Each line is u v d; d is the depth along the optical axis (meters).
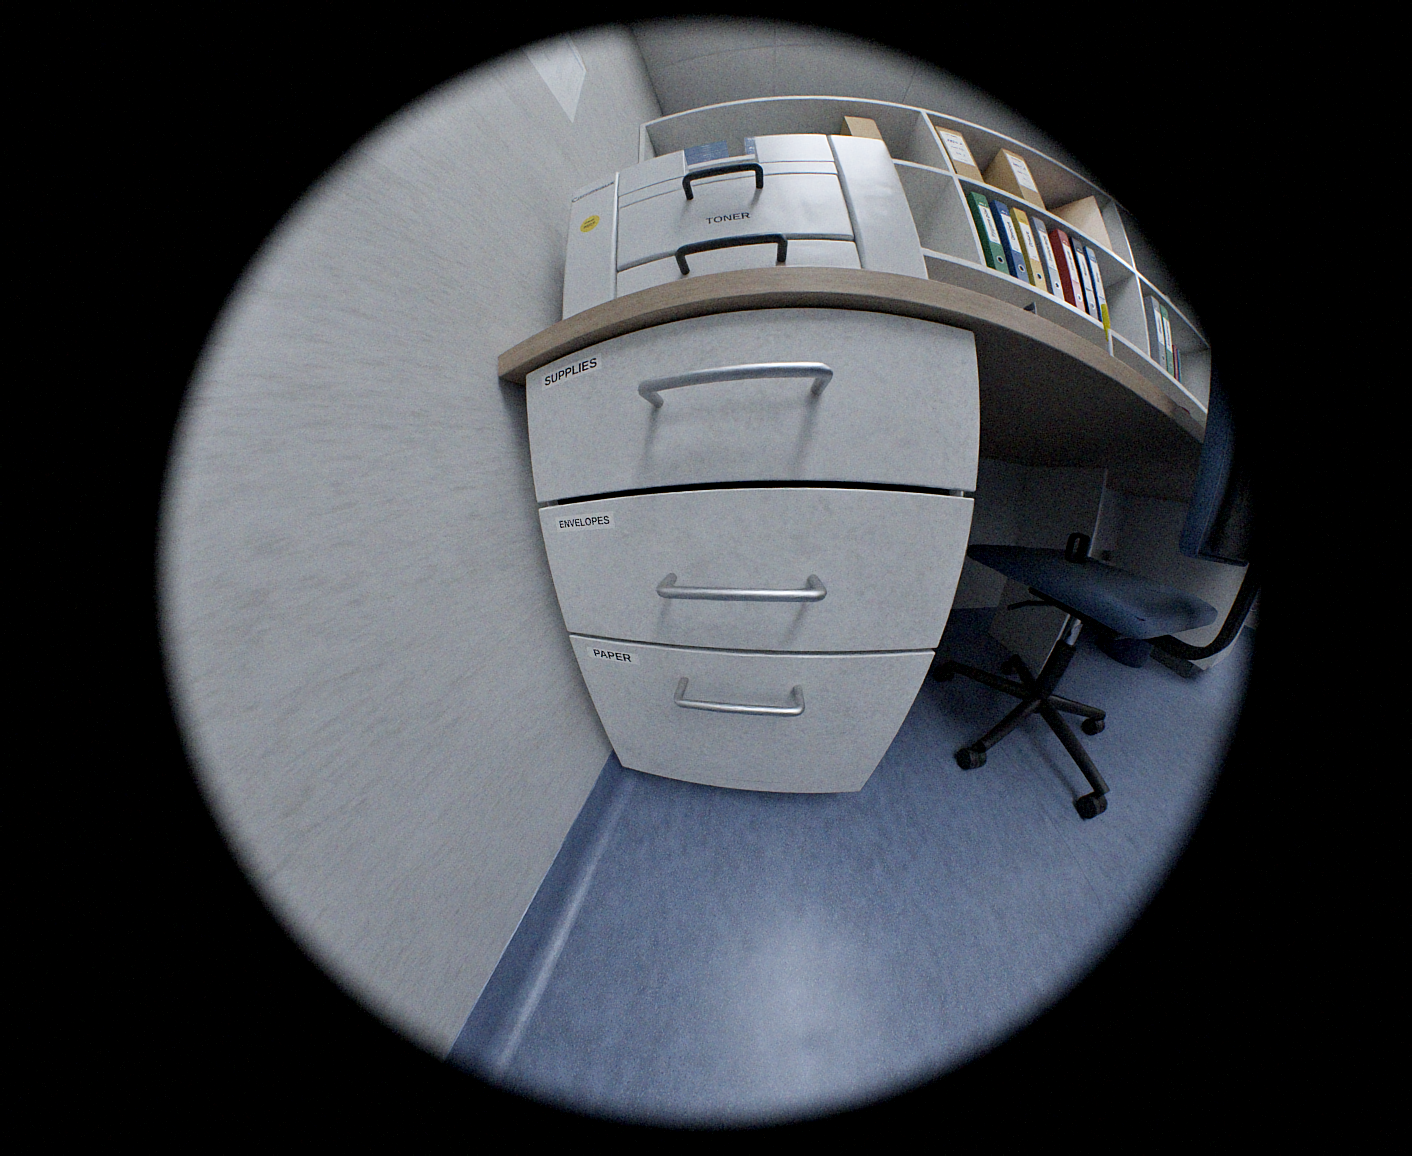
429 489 0.140
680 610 0.237
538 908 0.152
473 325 0.134
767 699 0.255
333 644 0.069
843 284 0.109
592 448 0.200
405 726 0.108
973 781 0.290
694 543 0.212
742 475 0.186
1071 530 0.362
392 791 0.080
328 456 0.060
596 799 0.338
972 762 0.305
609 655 0.278
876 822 0.295
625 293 0.179
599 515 0.220
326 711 0.055
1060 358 0.073
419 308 0.082
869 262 0.126
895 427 0.148
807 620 0.215
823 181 0.090
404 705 0.112
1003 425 0.265
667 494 0.203
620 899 0.215
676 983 0.107
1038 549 0.362
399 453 0.109
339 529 0.075
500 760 0.190
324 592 0.066
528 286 0.172
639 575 0.233
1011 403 0.186
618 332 0.161
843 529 0.184
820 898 0.202
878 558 0.184
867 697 0.231
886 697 0.227
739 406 0.168
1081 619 0.208
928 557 0.174
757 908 0.204
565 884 0.211
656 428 0.185
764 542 0.200
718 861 0.281
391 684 0.105
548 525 0.236
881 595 0.194
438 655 0.149
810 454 0.170
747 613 0.225
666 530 0.213
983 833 0.194
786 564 0.203
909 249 0.107
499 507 0.216
